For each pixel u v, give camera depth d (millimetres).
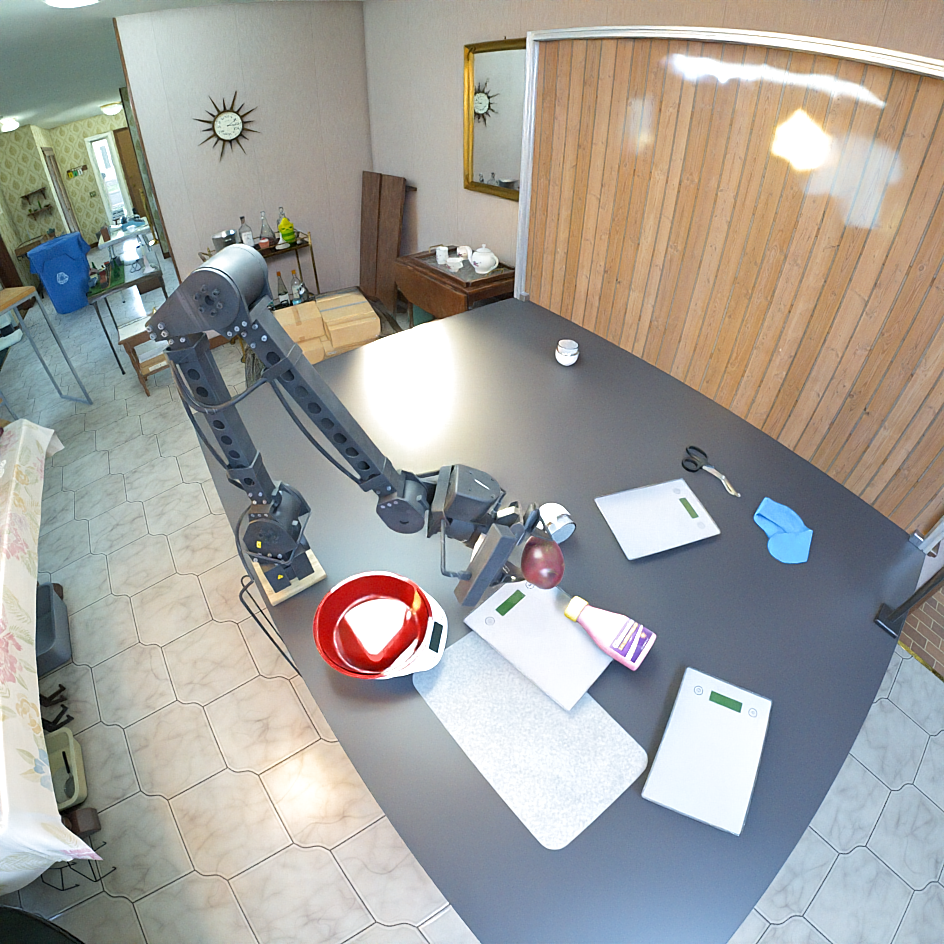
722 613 762
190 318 420
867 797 1102
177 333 431
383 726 625
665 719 629
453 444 1087
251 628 1633
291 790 1215
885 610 724
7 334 3717
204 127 2277
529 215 1493
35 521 1167
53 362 3292
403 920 956
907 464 836
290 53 2284
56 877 857
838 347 884
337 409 557
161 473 2243
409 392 1241
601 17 1346
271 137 2597
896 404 814
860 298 792
